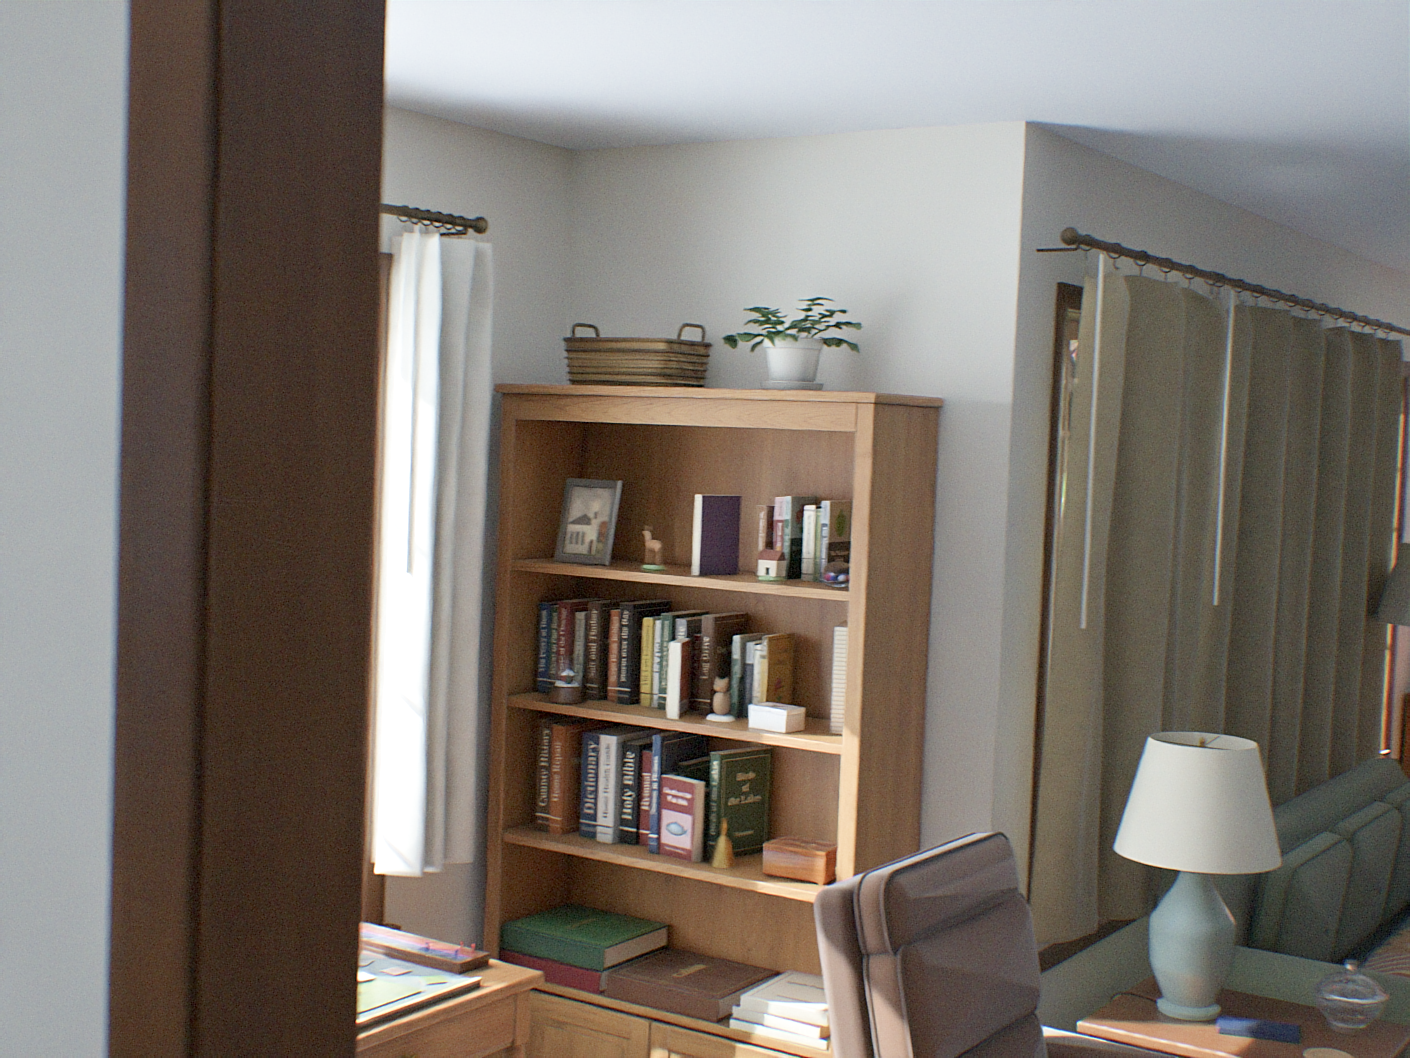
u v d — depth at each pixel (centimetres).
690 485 436.3
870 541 378.3
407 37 329.7
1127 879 432.7
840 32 311.8
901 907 307.0
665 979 415.4
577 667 436.9
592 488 431.4
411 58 348.7
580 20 310.4
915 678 399.2
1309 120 376.7
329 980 108.1
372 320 107.6
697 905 438.1
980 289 396.7
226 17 97.1
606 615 432.9
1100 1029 376.3
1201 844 371.3
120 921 101.1
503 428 429.3
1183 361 454.7
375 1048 316.1
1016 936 334.2
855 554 378.9
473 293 404.8
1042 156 398.8
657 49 331.6
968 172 397.6
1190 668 465.1
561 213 453.3
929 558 401.2
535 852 447.8
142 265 98.9
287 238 101.7
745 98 376.8
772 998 398.8
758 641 417.5
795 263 421.8
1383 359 610.3
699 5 296.1
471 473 405.5
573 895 458.5
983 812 399.3
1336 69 326.0
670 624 420.1
